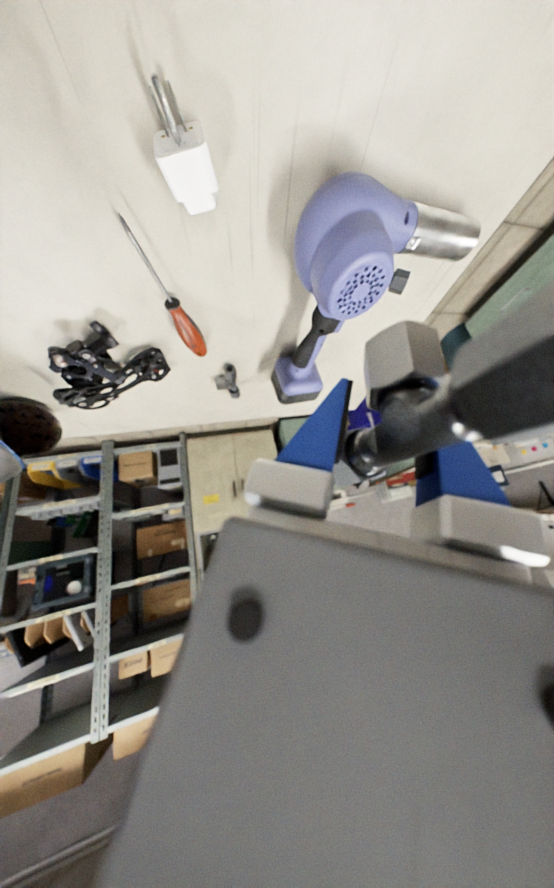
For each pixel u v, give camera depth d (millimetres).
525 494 1679
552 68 160
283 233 215
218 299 260
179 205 183
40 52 119
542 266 962
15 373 290
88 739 1231
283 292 269
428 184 205
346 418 68
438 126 174
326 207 165
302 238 182
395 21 132
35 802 1173
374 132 170
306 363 314
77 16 113
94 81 129
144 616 1674
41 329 248
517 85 164
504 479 1581
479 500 53
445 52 145
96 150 150
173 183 149
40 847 1344
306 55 136
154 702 1424
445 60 148
